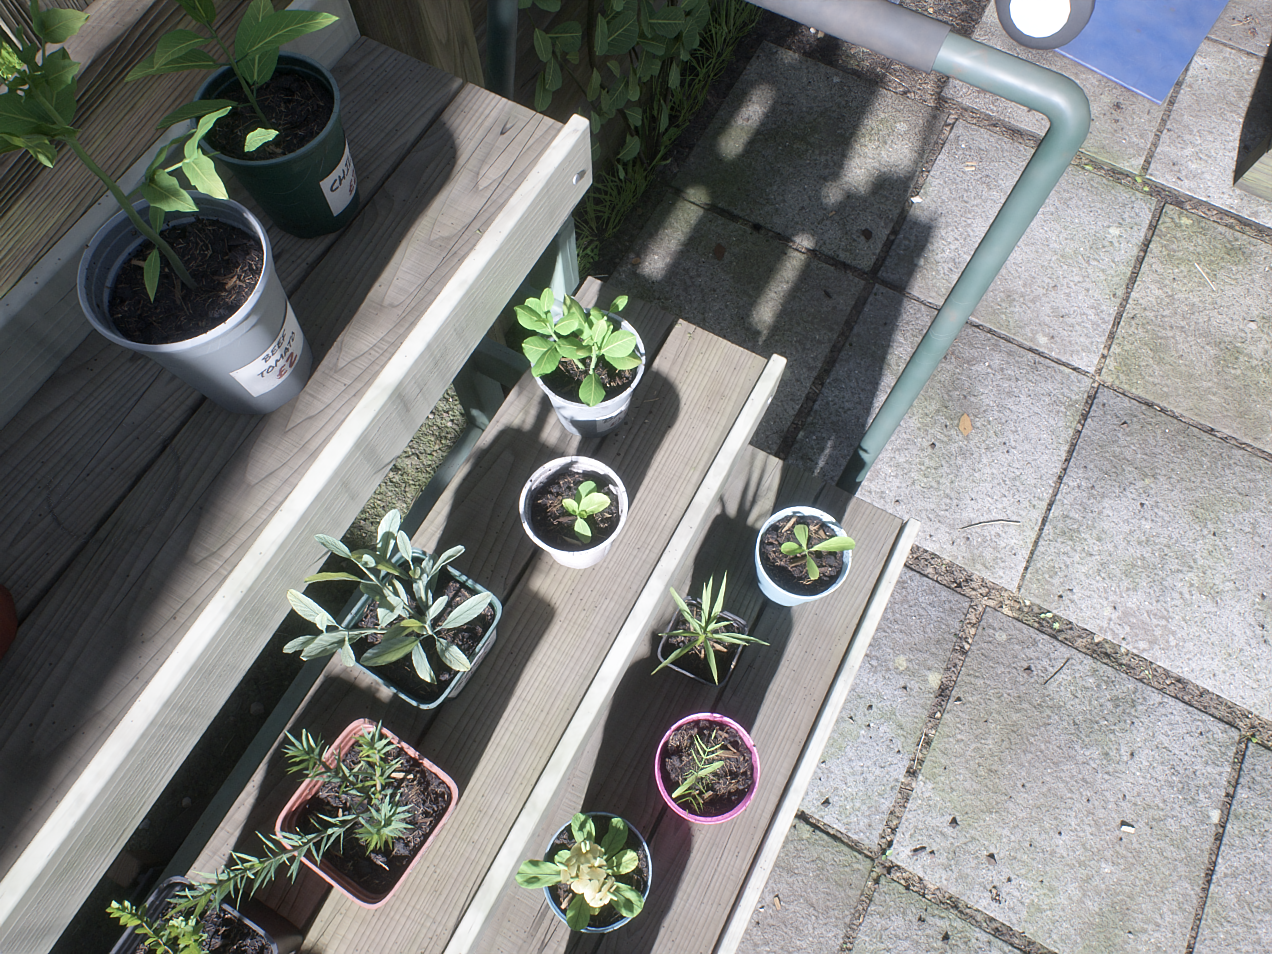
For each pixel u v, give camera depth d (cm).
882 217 165.5
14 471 50.6
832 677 83.0
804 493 90.0
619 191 166.6
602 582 67.5
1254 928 121.0
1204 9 187.4
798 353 153.8
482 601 51.6
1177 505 144.8
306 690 104.8
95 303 43.5
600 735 80.4
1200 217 167.5
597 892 64.7
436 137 60.7
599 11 133.6
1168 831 125.4
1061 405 151.4
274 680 130.6
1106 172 171.6
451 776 61.8
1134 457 147.9
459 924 57.1
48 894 43.0
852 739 129.1
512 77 71.6
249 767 101.4
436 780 55.0
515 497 69.9
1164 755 129.4
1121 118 176.0
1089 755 129.2
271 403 51.5
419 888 59.1
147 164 53.0
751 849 77.1
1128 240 165.1
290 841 48.1
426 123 61.3
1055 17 172.3
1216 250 164.6
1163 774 128.4
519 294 80.3
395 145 60.4
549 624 66.1
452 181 59.3
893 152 171.5
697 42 152.5
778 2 56.7
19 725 45.3
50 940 45.2
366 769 53.0
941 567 139.9
